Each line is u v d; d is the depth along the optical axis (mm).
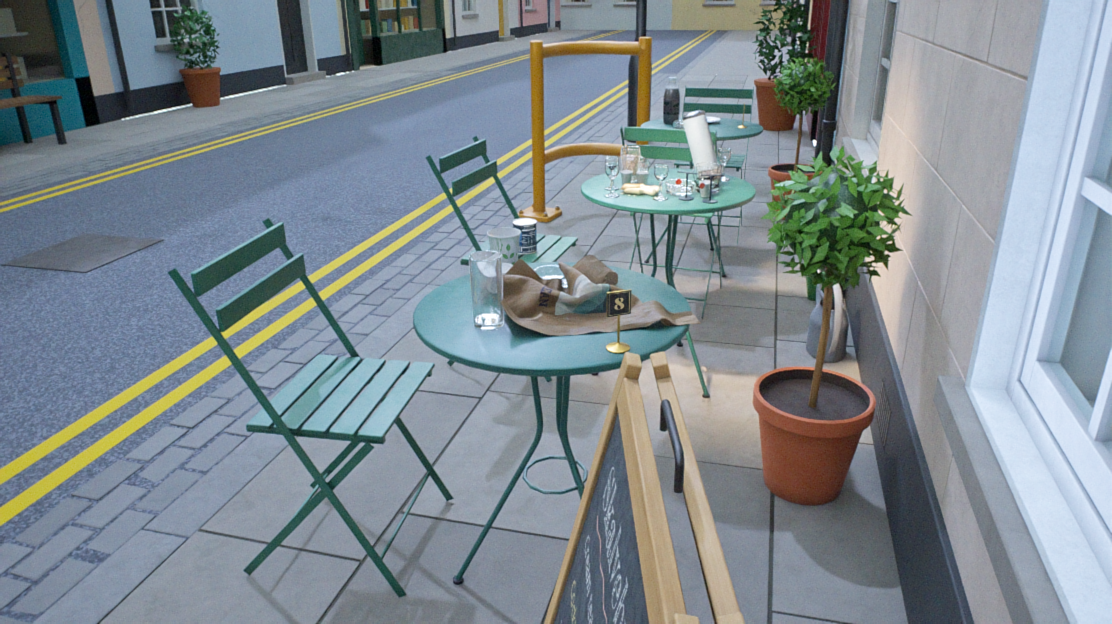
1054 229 1337
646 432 944
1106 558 1028
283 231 1974
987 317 1466
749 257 4202
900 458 2028
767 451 2197
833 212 1873
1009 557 1075
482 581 1924
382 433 1723
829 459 2097
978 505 1235
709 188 2527
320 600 1868
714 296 3679
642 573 761
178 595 1885
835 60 4758
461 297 1748
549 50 4661
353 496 2257
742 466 2378
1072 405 1228
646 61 4806
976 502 1247
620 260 4179
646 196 2568
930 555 1626
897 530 1979
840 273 2057
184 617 1817
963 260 1635
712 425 2600
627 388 1041
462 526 2123
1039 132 1326
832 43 4752
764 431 2180
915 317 2071
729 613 666
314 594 1887
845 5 4631
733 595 683
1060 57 1275
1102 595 994
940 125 1963
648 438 932
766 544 2038
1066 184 1306
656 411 2691
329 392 1901
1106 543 1032
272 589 1904
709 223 3933
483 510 2189
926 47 2225
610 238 4546
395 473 2363
